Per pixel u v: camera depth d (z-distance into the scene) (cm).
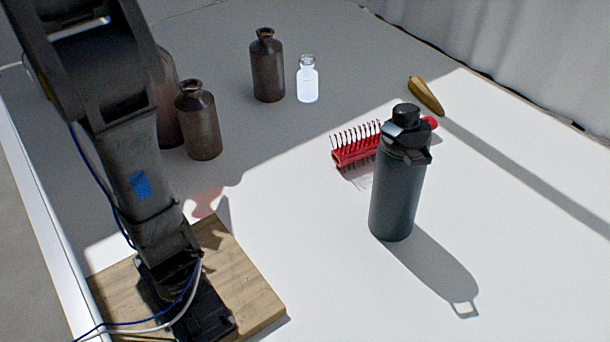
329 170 85.1
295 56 113.4
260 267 70.4
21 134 93.7
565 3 85.1
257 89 98.5
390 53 113.8
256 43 93.0
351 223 76.2
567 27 86.3
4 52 110.7
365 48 115.6
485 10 99.1
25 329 160.2
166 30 123.7
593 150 87.9
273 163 86.6
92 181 83.9
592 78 87.3
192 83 80.2
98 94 35.9
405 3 118.6
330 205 79.0
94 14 37.1
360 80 105.6
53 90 33.8
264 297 64.7
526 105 98.1
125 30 36.6
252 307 63.7
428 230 74.9
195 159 87.2
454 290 67.1
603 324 63.1
